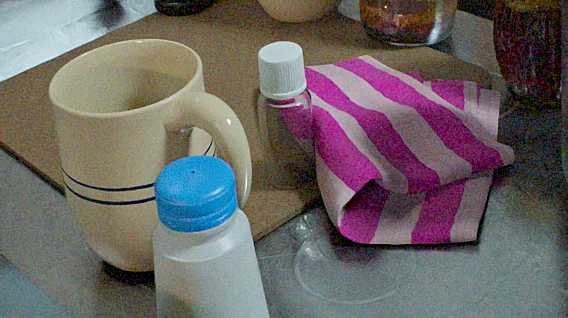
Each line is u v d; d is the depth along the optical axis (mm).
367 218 624
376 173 614
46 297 581
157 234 489
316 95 721
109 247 585
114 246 583
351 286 580
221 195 467
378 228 614
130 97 633
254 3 912
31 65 865
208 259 471
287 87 628
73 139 561
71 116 553
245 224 490
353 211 632
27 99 804
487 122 704
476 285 569
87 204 576
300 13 856
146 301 588
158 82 627
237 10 903
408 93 728
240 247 479
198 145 578
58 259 631
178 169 480
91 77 615
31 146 742
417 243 603
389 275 585
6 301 581
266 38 850
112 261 597
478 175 651
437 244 604
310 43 833
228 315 484
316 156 652
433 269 585
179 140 565
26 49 893
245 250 483
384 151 658
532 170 657
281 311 569
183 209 464
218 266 473
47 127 763
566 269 572
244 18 887
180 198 464
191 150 573
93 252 633
